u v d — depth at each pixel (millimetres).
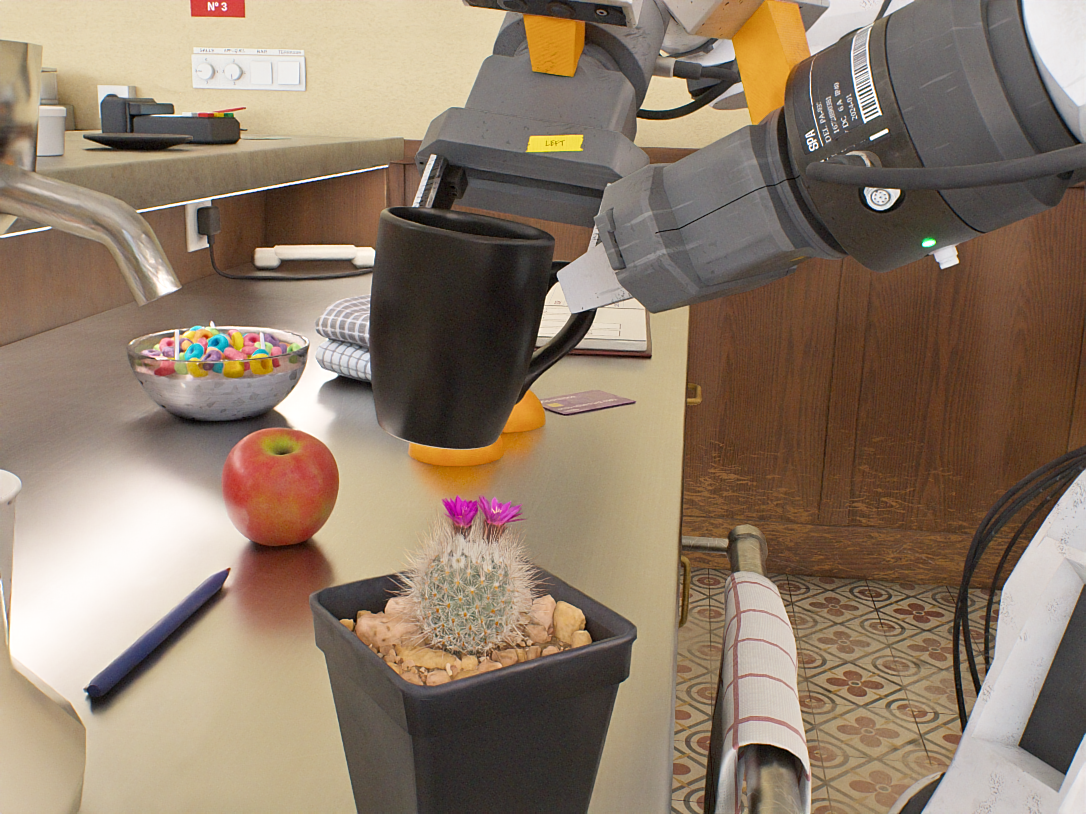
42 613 611
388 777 400
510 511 416
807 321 2915
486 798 391
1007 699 918
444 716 366
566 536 740
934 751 2230
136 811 444
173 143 1337
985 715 911
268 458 687
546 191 625
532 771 399
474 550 406
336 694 425
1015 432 2913
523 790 400
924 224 420
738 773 604
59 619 604
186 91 2980
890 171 331
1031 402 2891
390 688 373
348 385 1115
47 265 1330
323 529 741
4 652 406
